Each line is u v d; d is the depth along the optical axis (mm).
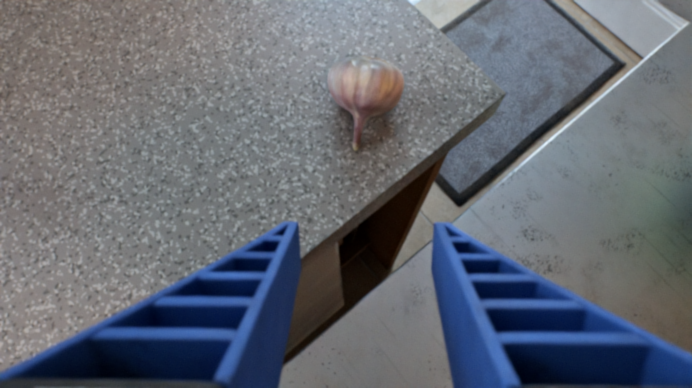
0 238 352
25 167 369
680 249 388
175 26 412
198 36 408
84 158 372
